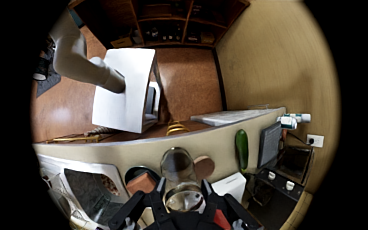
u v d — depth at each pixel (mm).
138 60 387
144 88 395
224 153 269
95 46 839
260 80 600
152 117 930
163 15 600
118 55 360
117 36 769
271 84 499
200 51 1224
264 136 283
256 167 315
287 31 232
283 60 347
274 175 202
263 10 311
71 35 59
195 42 1105
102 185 301
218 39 1011
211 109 1240
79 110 798
